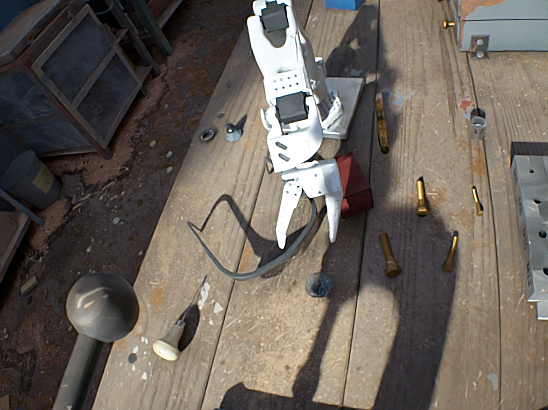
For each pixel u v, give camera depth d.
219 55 2.570
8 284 1.966
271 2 0.453
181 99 2.396
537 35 0.585
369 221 0.533
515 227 0.457
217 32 2.789
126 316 0.163
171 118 2.310
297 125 0.653
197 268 0.576
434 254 0.476
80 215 2.078
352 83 0.682
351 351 0.444
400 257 0.489
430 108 0.614
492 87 0.598
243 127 0.725
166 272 0.590
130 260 1.769
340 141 0.632
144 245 1.794
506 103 0.570
